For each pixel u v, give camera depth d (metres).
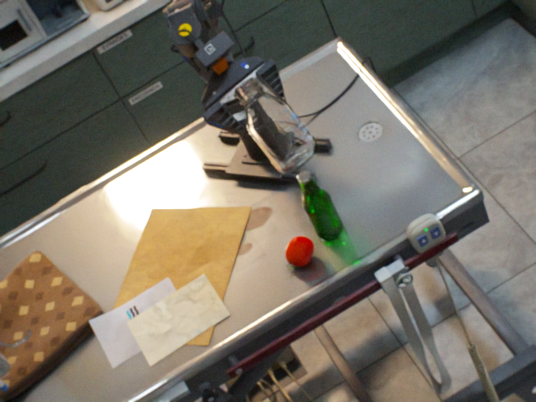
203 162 2.561
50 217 2.615
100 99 3.341
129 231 2.502
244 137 2.407
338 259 2.254
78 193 2.621
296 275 2.265
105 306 2.384
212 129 2.621
